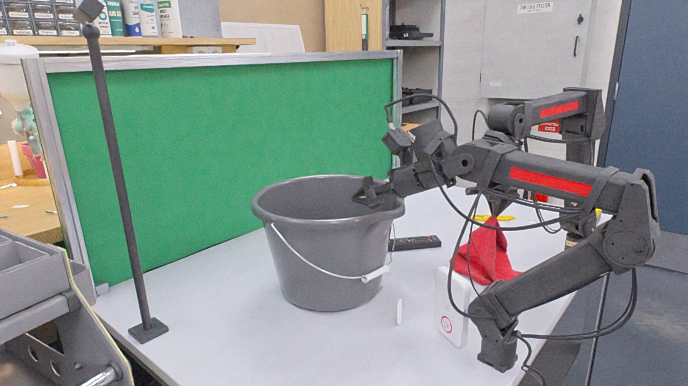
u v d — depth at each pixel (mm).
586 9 2418
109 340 663
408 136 839
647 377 1794
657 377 1793
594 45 2564
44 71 889
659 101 2441
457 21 3036
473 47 3012
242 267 1185
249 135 1352
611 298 2364
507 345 760
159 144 1140
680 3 2280
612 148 2644
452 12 3042
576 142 1003
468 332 886
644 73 2451
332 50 2771
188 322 945
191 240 1265
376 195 798
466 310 810
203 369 801
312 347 853
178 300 1032
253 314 967
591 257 629
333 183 1144
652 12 2361
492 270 1040
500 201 1016
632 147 2578
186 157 1205
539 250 1237
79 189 1014
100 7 660
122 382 677
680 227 2529
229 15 2322
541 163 643
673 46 2342
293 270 922
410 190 808
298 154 1530
